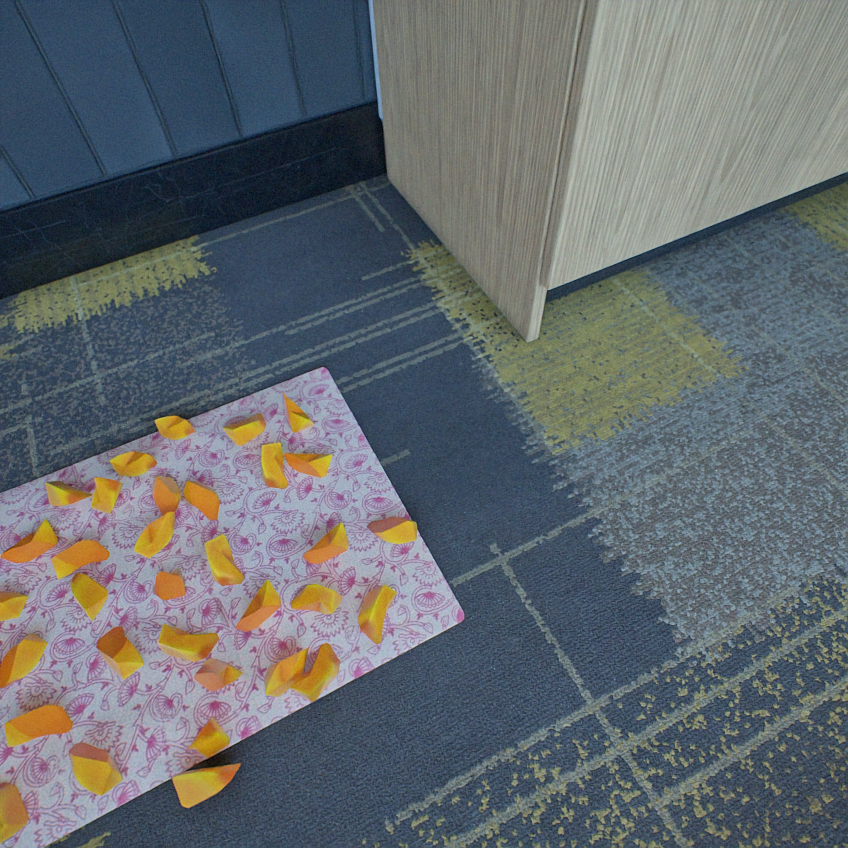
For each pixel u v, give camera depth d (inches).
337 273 34.37
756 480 25.60
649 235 27.27
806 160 28.50
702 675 21.27
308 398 28.81
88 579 23.00
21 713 21.10
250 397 29.24
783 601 22.63
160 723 20.77
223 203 36.17
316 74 33.54
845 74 25.09
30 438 28.57
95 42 27.96
